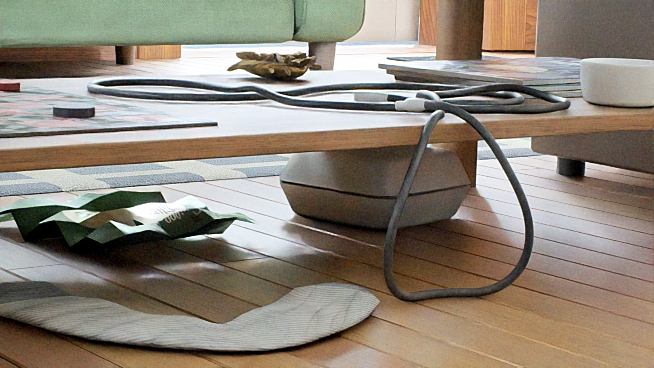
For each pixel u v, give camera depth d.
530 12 4.160
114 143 1.042
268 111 1.260
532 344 1.098
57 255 1.355
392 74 1.580
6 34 2.410
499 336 1.118
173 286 1.248
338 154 1.536
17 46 2.433
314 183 1.541
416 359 1.049
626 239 1.512
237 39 2.667
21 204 1.445
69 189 1.695
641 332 1.142
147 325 1.061
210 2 2.620
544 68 1.570
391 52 4.031
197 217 1.401
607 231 1.552
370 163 1.504
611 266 1.380
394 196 1.654
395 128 1.184
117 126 1.105
